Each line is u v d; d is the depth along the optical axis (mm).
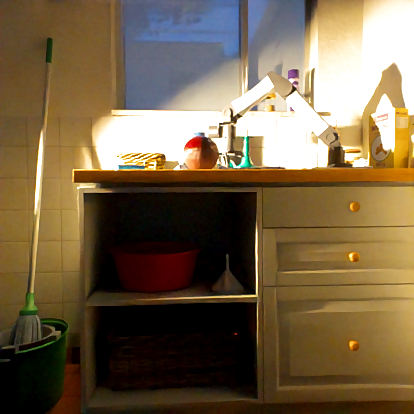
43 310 1817
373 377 1328
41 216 1803
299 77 1883
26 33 1780
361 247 1311
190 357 1370
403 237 1315
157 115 1818
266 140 1865
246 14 1946
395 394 1331
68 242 1815
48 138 1794
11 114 1786
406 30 1534
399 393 1332
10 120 1779
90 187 1237
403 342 1328
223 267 1792
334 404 1380
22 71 1784
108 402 1285
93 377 1357
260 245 1282
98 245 1446
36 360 1386
